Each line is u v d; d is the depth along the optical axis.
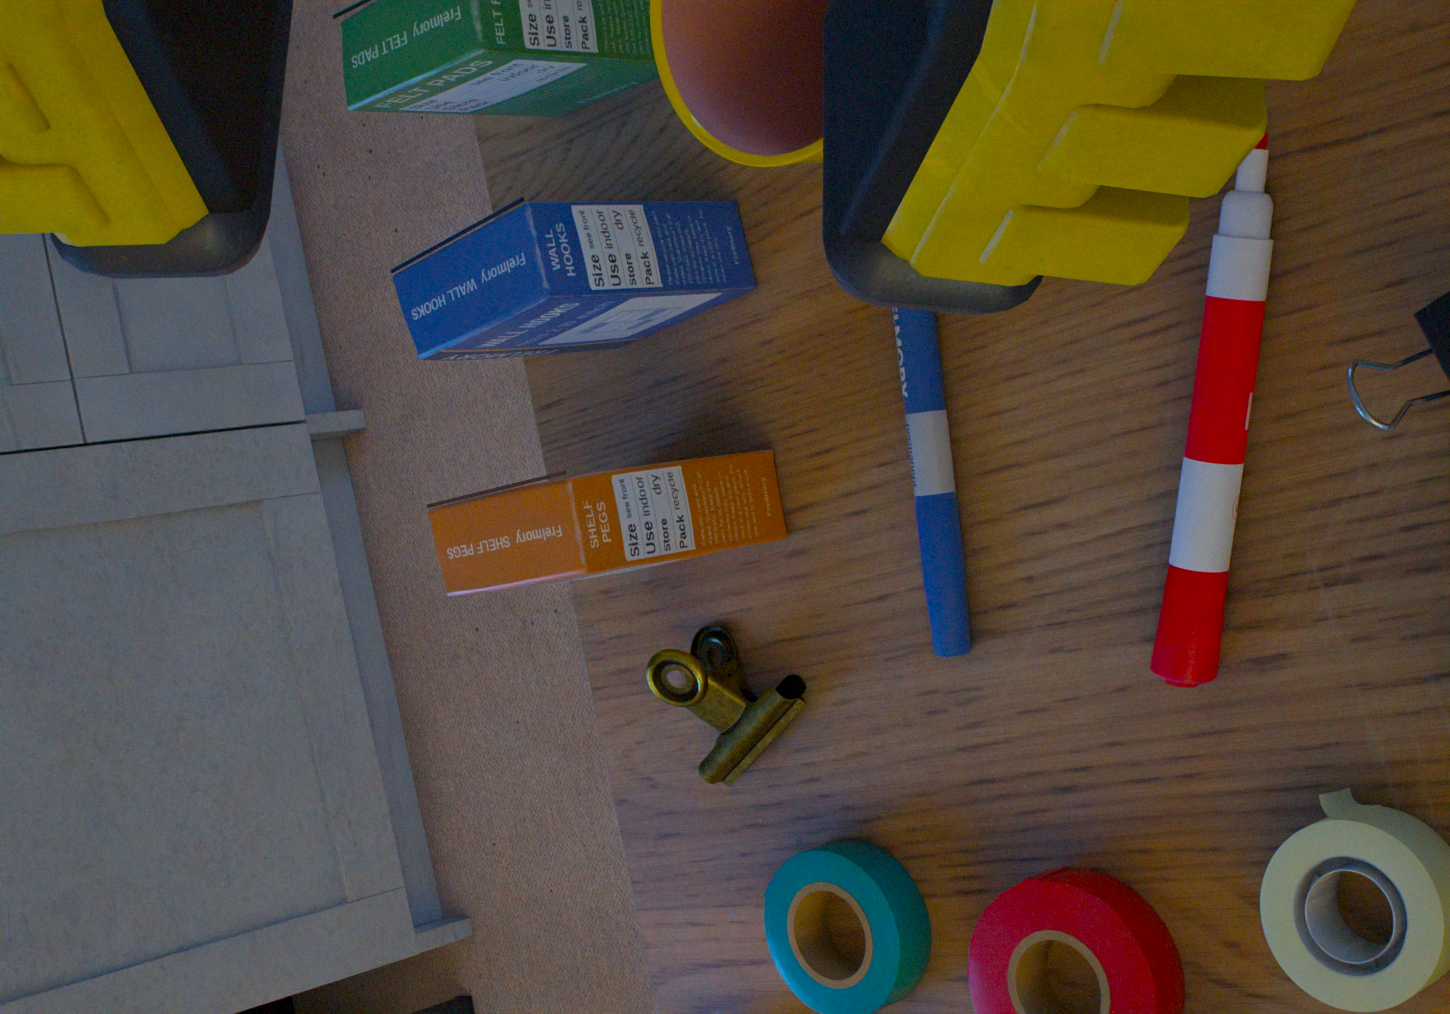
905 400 0.632
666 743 0.757
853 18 0.119
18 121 0.108
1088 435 0.600
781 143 0.564
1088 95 0.102
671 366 0.719
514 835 2.014
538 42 0.634
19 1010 1.730
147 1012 1.812
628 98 0.709
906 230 0.118
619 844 1.904
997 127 0.106
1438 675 0.534
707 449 0.714
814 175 0.656
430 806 2.104
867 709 0.683
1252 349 0.545
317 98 2.023
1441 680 0.534
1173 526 0.585
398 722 2.110
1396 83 0.511
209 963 1.860
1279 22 0.094
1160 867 0.610
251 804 1.917
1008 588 0.632
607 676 0.773
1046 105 0.103
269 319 1.973
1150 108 0.103
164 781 1.857
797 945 0.702
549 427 0.771
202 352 1.928
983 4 0.097
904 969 0.674
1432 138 0.507
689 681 0.708
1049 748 0.632
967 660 0.649
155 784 1.850
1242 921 0.593
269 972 1.902
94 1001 1.778
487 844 2.047
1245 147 0.105
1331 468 0.546
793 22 0.595
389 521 2.065
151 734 1.852
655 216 0.653
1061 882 0.617
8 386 1.779
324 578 1.988
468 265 0.641
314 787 1.966
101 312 1.849
